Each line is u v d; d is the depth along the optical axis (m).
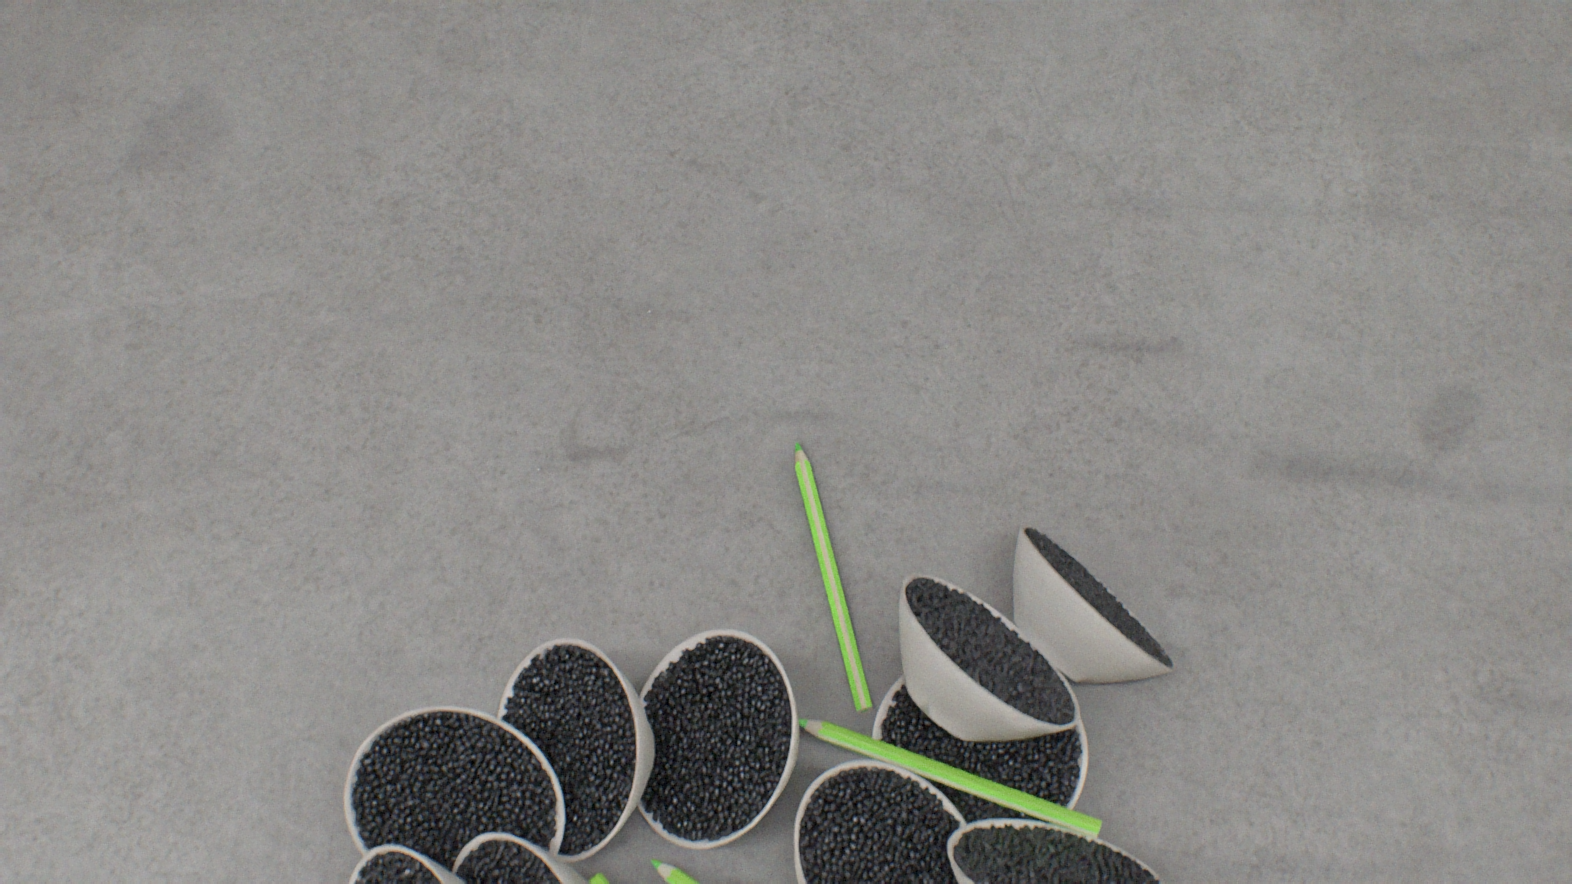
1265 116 1.322
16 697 1.088
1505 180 1.308
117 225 1.241
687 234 1.255
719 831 1.029
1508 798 1.098
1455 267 1.271
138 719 1.086
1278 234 1.276
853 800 0.998
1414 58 1.355
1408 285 1.262
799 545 1.156
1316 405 1.216
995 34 1.345
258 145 1.275
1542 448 1.209
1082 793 1.091
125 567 1.129
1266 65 1.344
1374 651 1.138
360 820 1.024
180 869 1.046
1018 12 1.355
